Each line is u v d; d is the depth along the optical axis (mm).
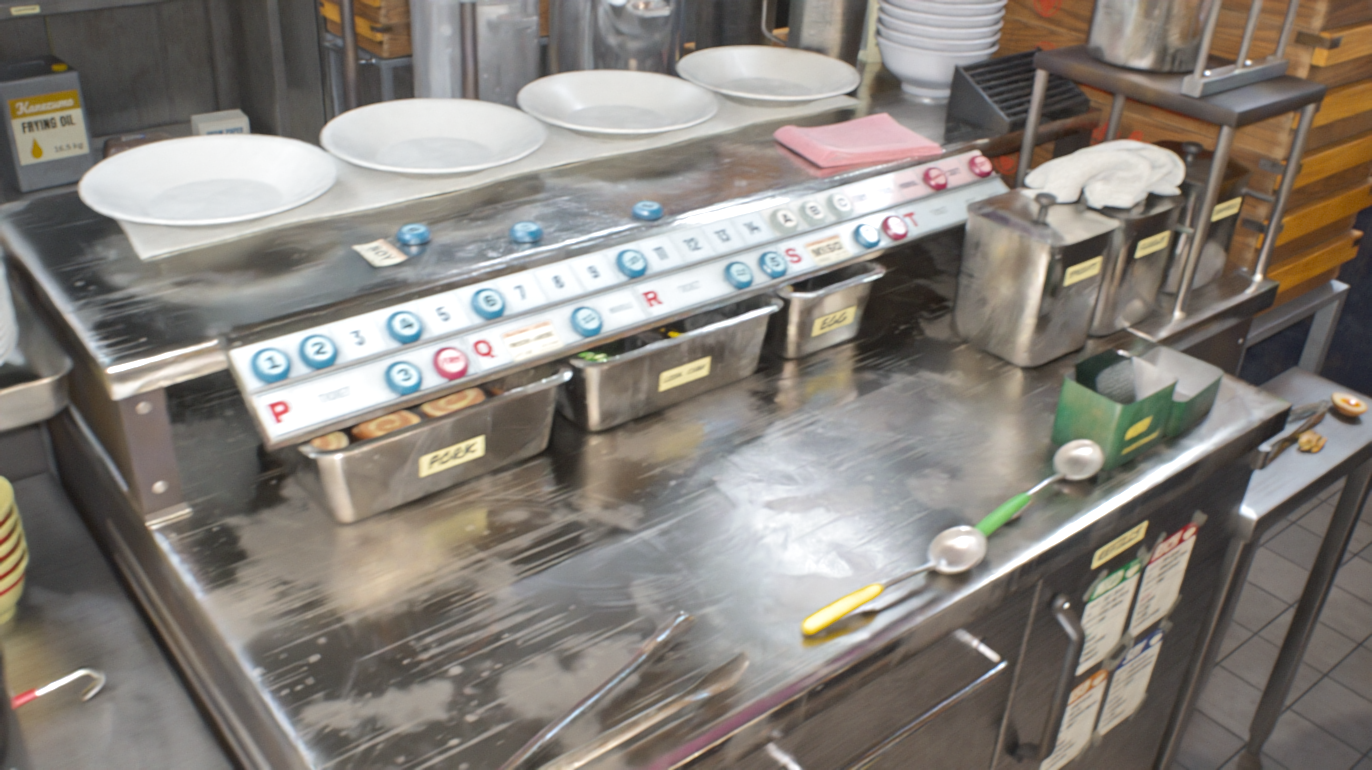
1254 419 1449
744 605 1113
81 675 1241
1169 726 1798
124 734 1176
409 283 1271
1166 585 1515
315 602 1088
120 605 1337
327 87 3777
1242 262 1889
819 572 1159
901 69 1923
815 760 1119
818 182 1591
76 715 1194
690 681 1024
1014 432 1398
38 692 1173
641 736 968
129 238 1337
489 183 1531
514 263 1327
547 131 1709
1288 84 1659
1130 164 1543
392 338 1206
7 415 1077
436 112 1664
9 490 1269
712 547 1185
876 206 1596
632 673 1011
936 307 1674
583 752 938
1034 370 1530
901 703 1182
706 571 1153
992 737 1365
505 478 1270
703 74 1911
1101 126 2015
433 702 989
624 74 1835
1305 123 1688
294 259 1310
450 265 1314
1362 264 2967
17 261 1307
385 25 3342
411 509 1215
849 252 1529
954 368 1524
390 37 3366
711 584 1136
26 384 1069
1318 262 2005
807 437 1367
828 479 1297
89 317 1174
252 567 1125
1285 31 1672
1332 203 1943
